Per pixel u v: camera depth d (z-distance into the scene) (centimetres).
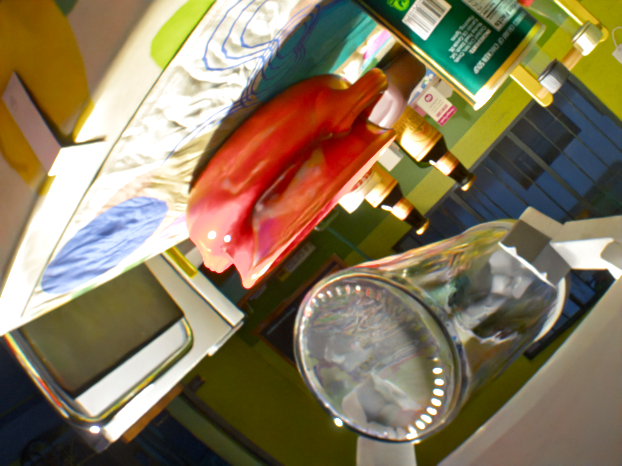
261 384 284.7
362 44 55.0
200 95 28.7
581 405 8.4
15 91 19.2
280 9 29.7
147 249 41.7
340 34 44.7
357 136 40.9
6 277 20.5
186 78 25.5
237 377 275.1
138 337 63.8
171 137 29.3
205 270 316.4
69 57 19.1
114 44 18.8
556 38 285.1
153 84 23.0
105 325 59.7
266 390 282.5
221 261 42.8
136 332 64.2
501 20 33.8
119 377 71.5
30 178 19.6
